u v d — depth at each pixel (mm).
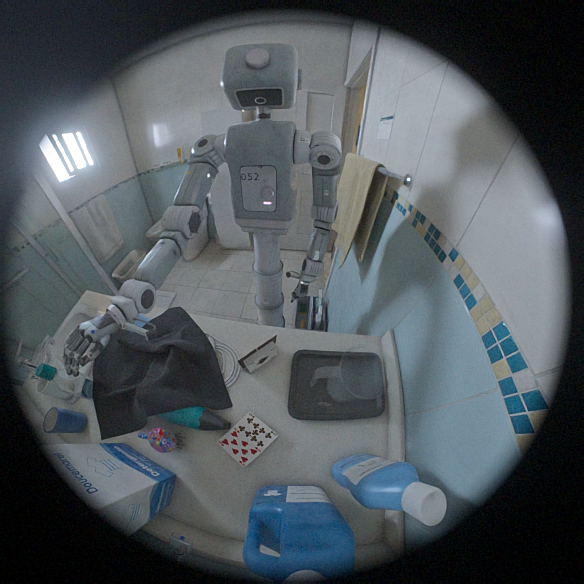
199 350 437
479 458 86
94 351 134
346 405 375
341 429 336
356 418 338
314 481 248
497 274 132
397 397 334
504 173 91
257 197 401
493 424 91
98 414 255
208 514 172
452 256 235
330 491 227
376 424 335
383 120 406
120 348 407
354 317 826
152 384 313
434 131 198
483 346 148
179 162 1445
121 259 1738
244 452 283
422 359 300
